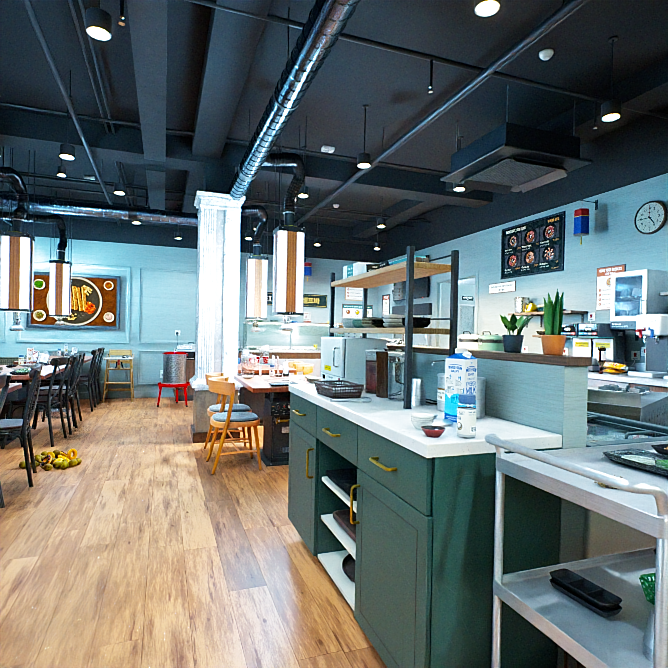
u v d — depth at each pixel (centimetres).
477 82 333.5
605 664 100.1
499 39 333.5
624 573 143.5
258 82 397.7
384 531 160.8
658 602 90.1
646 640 105.9
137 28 282.4
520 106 429.7
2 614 199.1
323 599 215.3
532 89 399.9
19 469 402.1
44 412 605.8
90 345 809.9
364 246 980.0
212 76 354.4
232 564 245.9
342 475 229.4
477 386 177.5
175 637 186.5
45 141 469.6
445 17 311.7
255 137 366.7
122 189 535.3
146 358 840.4
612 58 329.4
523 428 160.7
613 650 107.9
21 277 509.6
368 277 238.8
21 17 320.5
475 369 171.2
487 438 128.7
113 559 248.6
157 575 233.3
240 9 280.0
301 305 457.0
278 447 440.9
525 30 323.2
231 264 522.6
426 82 392.3
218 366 522.4
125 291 827.4
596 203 491.7
